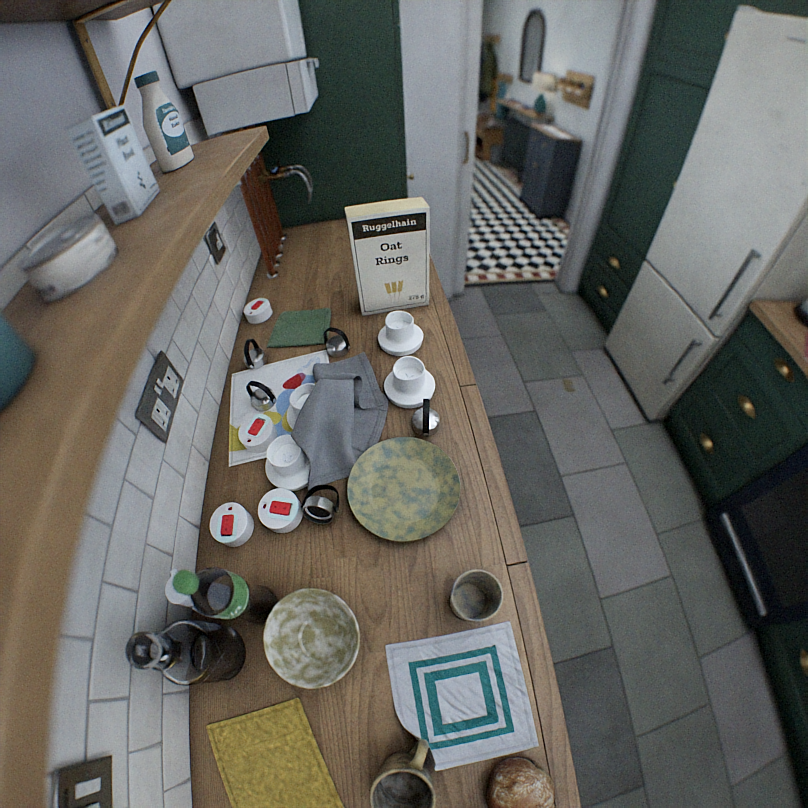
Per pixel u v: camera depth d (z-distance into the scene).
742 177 0.848
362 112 0.997
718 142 0.887
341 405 0.699
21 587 0.101
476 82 1.308
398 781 0.382
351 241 0.766
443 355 0.855
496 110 3.804
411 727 0.430
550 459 1.674
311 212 1.289
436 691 0.464
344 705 0.457
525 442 1.737
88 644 0.302
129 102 0.425
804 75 0.483
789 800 0.622
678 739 0.901
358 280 0.859
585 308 2.320
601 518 1.482
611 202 1.747
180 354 0.640
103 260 0.244
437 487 0.657
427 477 0.670
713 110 0.846
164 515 0.524
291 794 0.371
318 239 1.240
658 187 1.364
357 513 0.622
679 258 1.287
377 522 0.618
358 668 0.490
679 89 1.008
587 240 2.055
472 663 0.485
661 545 1.375
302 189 1.204
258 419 0.727
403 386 0.744
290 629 0.508
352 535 0.619
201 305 0.740
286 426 0.759
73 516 0.139
